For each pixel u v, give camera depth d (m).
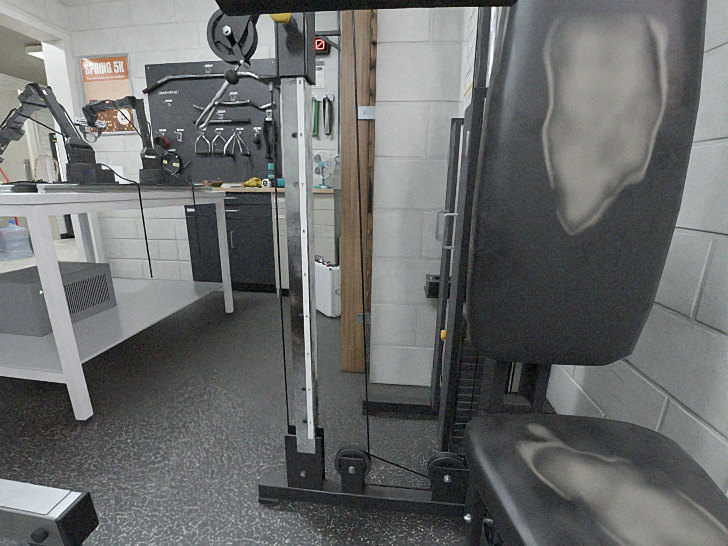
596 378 1.080
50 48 2.642
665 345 0.802
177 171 2.833
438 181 1.287
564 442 0.411
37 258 1.051
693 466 0.372
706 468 0.669
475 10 1.009
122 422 1.238
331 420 1.286
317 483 0.895
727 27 0.650
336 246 2.639
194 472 1.027
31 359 1.232
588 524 0.304
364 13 1.230
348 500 0.897
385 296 1.428
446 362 0.948
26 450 1.078
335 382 1.544
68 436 1.153
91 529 0.519
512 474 0.365
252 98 2.669
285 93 0.649
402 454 1.121
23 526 0.485
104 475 1.000
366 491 0.902
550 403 1.397
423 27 1.157
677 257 0.778
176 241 3.080
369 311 2.463
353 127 1.339
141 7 2.586
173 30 2.609
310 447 0.863
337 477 1.025
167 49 2.651
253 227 2.691
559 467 0.371
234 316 2.321
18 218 4.382
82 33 2.682
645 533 0.294
